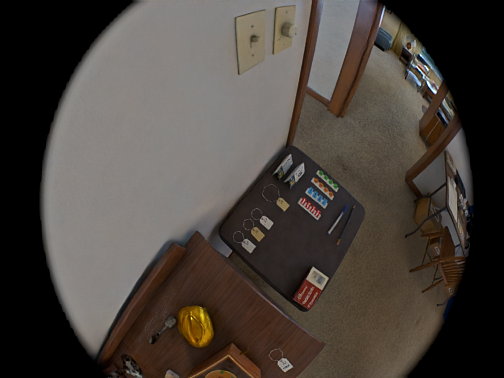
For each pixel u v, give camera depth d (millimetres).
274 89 415
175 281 442
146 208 292
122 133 169
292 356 380
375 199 1436
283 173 706
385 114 1804
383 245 1307
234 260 1292
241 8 168
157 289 432
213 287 441
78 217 149
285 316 419
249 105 378
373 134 1671
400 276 1207
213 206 549
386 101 1905
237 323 413
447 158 744
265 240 639
